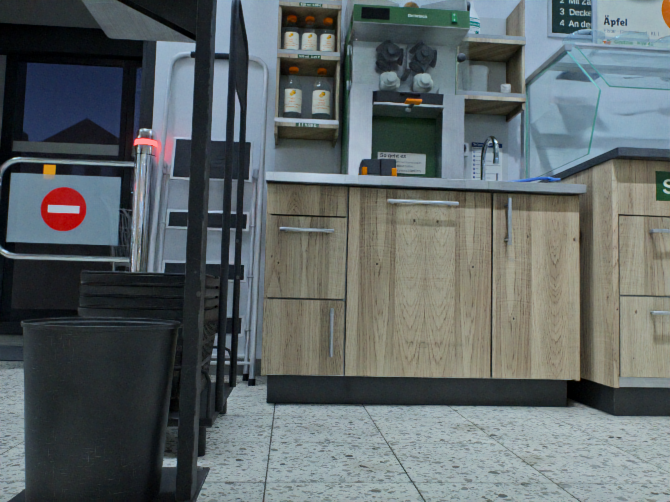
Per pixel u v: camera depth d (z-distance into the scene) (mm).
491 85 2661
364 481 1139
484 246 1940
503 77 2668
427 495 1070
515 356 1921
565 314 1944
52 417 894
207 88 1039
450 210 1939
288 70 2537
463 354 1909
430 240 1927
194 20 1052
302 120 2382
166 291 1304
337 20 2475
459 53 2155
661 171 1862
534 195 1965
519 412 1861
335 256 1900
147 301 1299
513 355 1921
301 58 2402
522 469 1247
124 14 1141
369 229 1914
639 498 1084
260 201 2413
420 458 1310
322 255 1897
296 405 1877
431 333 1906
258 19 2617
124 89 4297
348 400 1921
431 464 1266
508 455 1354
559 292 1948
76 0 4366
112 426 908
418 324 1905
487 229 1944
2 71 4289
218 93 2580
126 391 920
